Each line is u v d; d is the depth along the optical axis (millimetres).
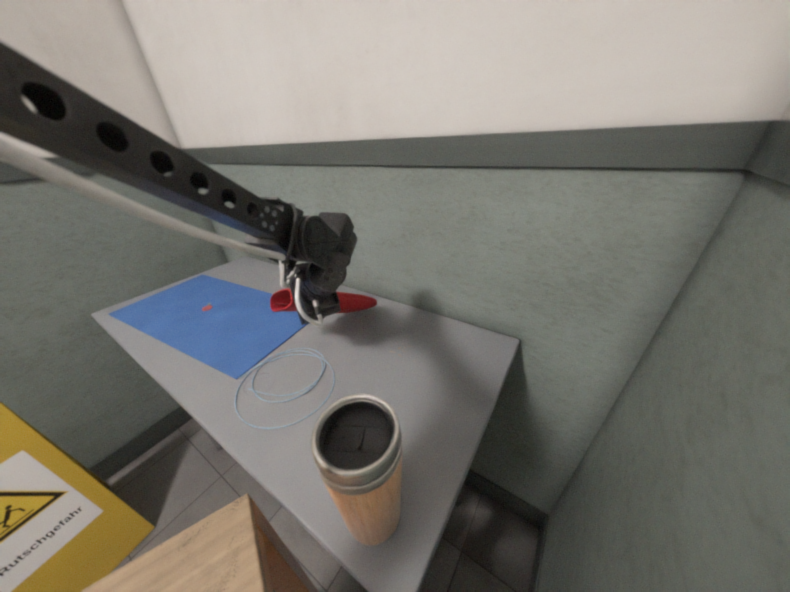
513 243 526
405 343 621
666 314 443
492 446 847
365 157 609
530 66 396
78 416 990
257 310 767
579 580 463
